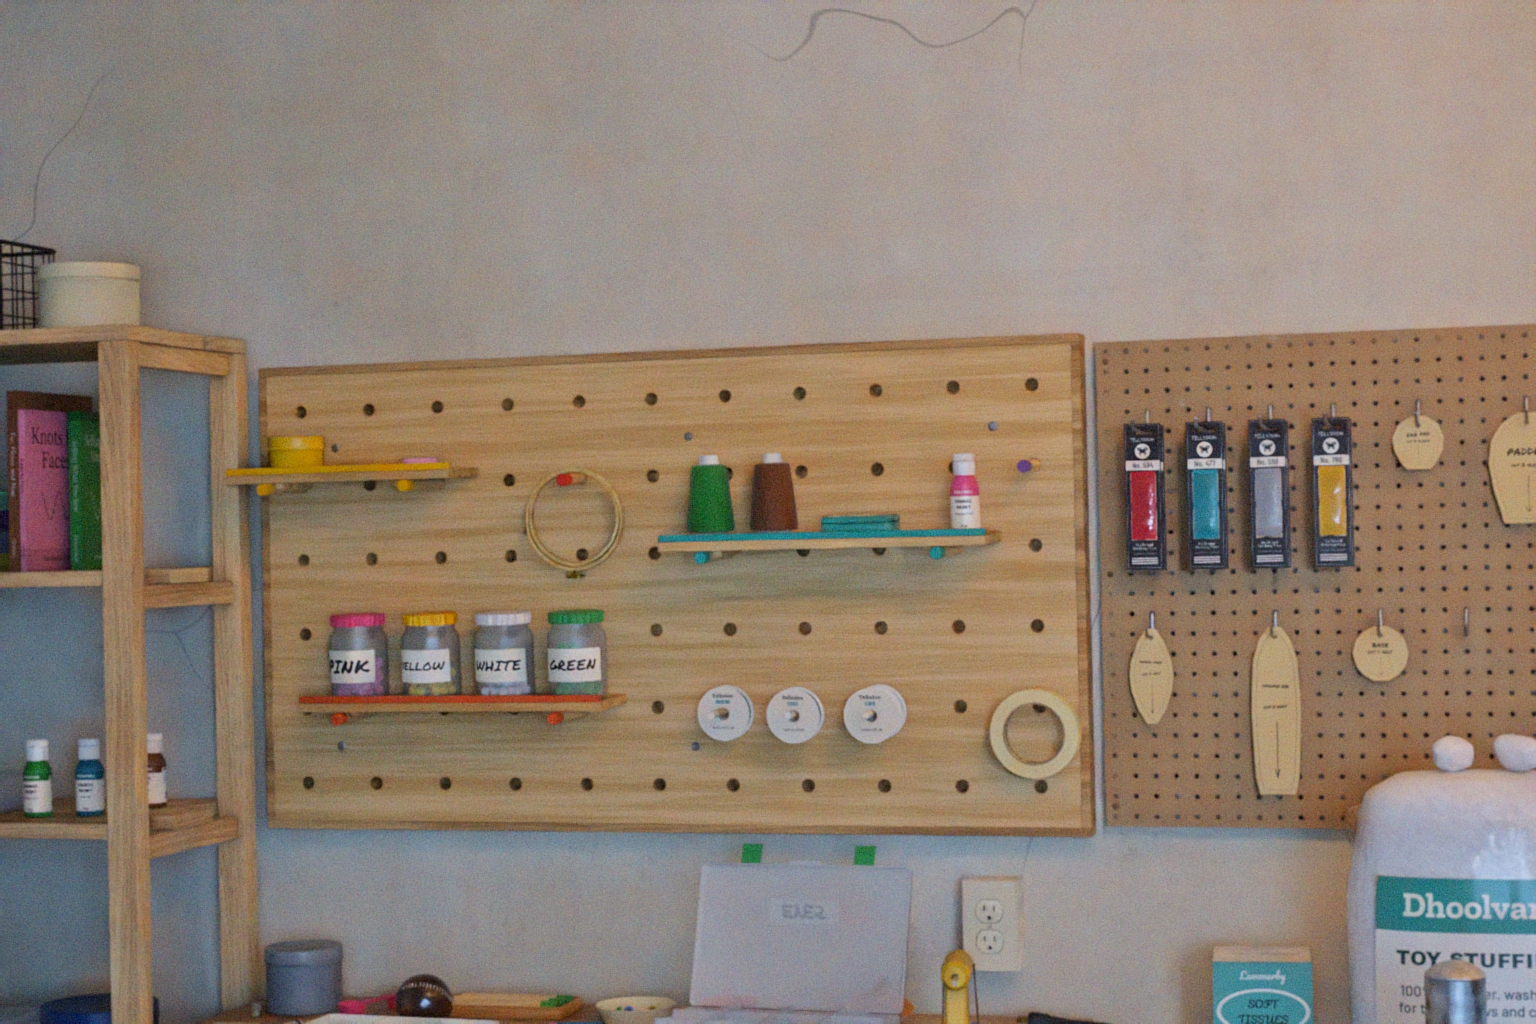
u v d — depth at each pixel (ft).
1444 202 10.627
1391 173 10.687
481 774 11.663
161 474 12.253
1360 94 10.722
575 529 11.542
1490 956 9.358
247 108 12.134
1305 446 10.709
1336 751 10.670
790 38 11.403
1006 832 10.992
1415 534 10.585
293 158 12.068
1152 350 10.885
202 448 12.194
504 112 11.776
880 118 11.289
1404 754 10.665
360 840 11.963
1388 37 10.691
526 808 11.603
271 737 11.945
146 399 12.276
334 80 12.011
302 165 12.055
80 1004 11.419
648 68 11.585
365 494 11.825
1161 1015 10.938
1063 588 10.934
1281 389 10.737
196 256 12.206
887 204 11.279
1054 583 10.944
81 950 12.364
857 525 10.908
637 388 11.463
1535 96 10.529
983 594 11.029
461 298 11.832
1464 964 8.629
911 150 11.250
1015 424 10.993
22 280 11.635
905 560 11.124
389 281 11.931
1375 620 10.629
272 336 12.095
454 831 11.833
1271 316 10.820
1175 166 10.933
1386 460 10.618
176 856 12.225
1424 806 9.512
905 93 11.258
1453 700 10.542
